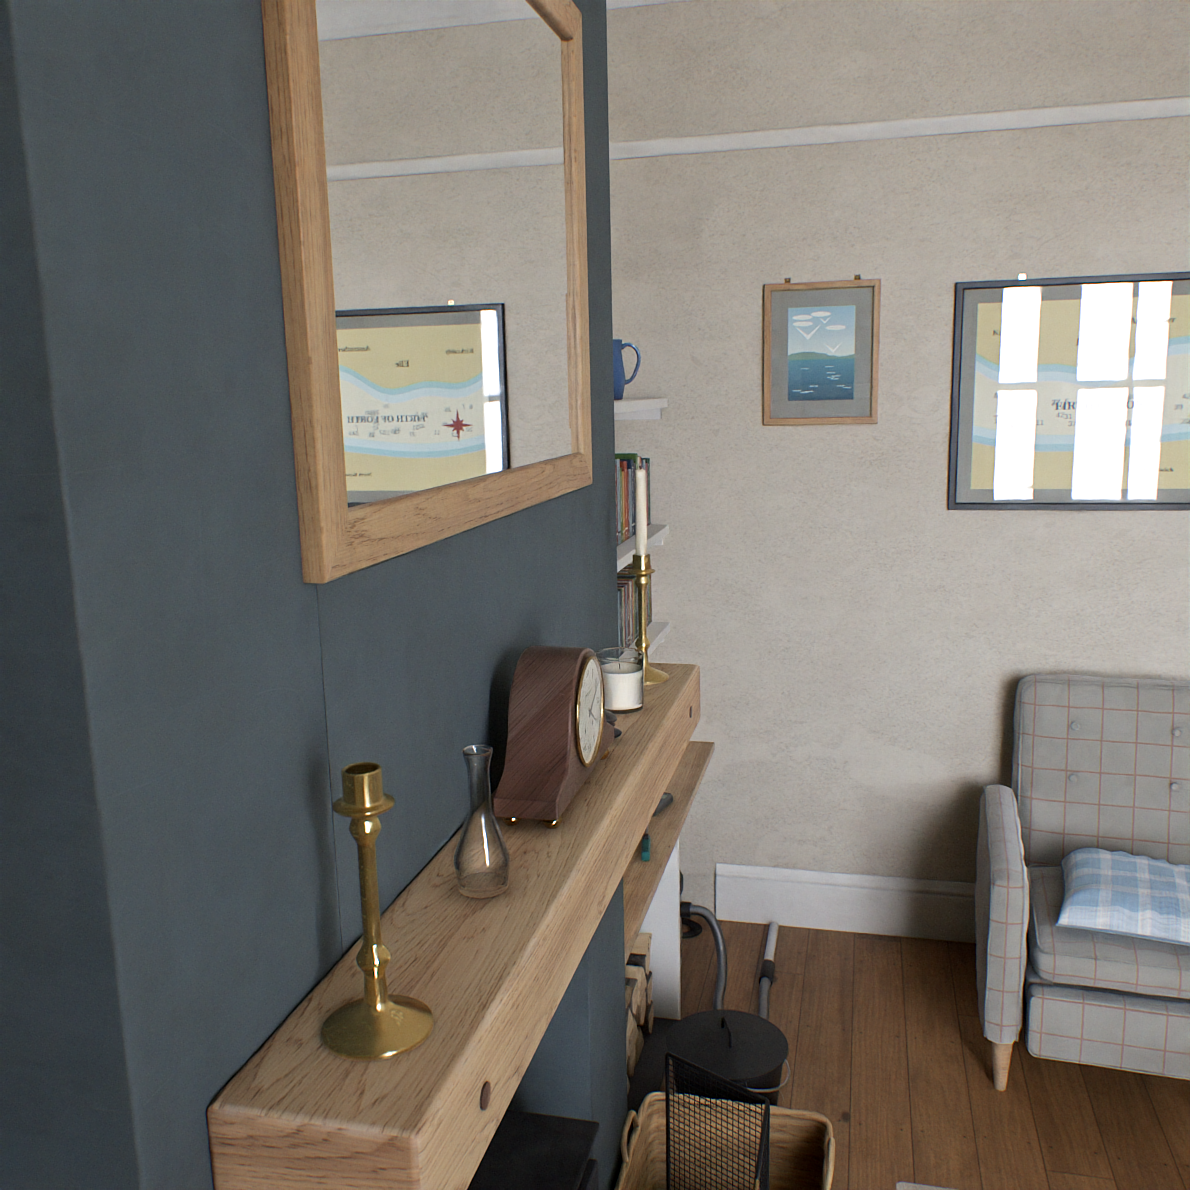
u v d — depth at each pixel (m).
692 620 3.614
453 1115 0.833
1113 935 2.709
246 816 0.861
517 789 1.302
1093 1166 2.545
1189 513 3.197
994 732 3.446
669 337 3.462
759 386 3.424
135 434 0.720
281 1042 0.886
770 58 3.242
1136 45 3.013
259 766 0.878
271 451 0.885
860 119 3.214
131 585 0.720
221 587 0.820
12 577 0.679
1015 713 3.281
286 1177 0.802
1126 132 3.057
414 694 1.180
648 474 3.532
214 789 0.817
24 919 0.727
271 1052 0.873
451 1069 0.846
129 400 0.714
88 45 0.669
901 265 3.260
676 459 3.528
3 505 0.670
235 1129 0.805
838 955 3.510
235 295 0.830
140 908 0.736
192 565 0.784
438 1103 0.809
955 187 3.187
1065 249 3.148
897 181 3.221
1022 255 3.177
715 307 3.412
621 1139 2.223
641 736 1.639
